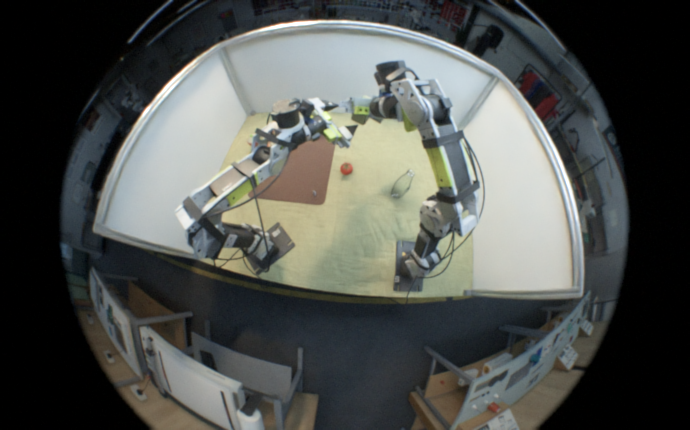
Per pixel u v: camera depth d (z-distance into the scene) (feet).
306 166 2.594
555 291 0.662
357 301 4.486
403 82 0.728
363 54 1.753
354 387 3.645
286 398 2.255
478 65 1.291
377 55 1.737
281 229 2.276
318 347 4.049
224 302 4.244
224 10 3.770
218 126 2.218
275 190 2.465
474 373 2.815
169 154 1.382
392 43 1.491
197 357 2.724
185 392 1.211
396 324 4.303
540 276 0.955
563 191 0.695
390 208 2.449
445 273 2.198
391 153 2.734
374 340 4.156
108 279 3.333
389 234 2.340
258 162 1.182
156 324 3.036
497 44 4.739
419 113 0.765
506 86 1.179
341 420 3.138
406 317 4.364
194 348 2.807
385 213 2.424
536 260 1.062
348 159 2.662
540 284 0.927
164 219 1.483
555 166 0.765
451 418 1.753
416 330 4.239
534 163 1.119
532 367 1.399
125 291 3.539
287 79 2.250
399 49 1.564
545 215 0.996
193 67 1.069
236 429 1.102
